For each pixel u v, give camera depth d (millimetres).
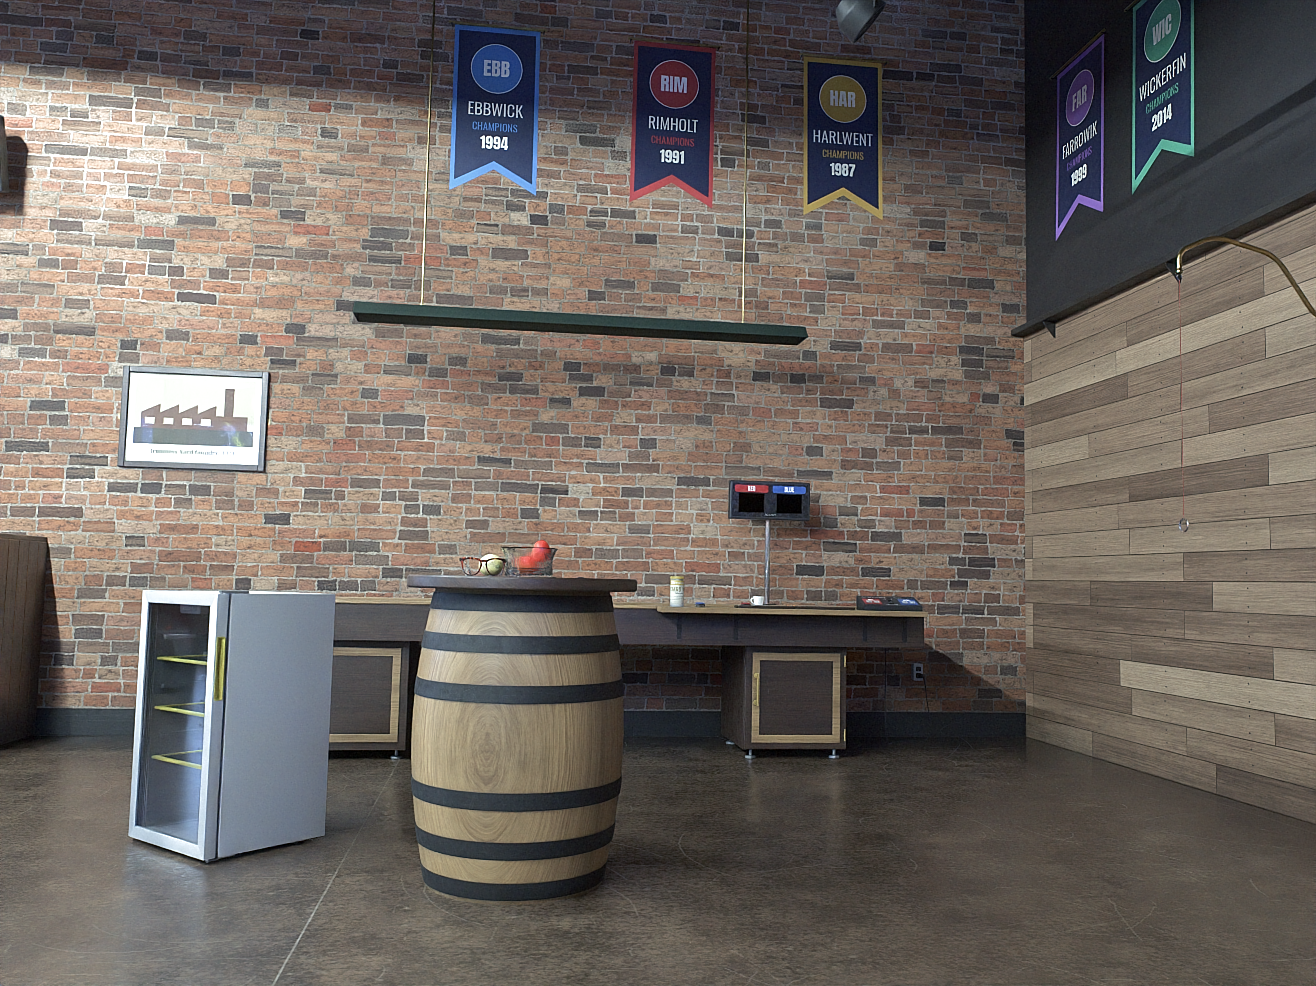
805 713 5667
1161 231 5516
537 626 3084
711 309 6636
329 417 6259
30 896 3013
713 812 4306
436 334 6384
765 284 6697
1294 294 4537
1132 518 5653
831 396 6702
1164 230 5490
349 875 3292
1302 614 4432
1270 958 2722
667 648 6435
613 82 6659
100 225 6160
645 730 6373
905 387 6776
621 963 2586
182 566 6080
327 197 6355
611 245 6577
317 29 6424
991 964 2634
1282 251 4616
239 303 6236
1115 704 5752
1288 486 4535
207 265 6227
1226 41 5057
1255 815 4476
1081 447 6177
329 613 3767
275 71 6369
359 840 3728
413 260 6398
